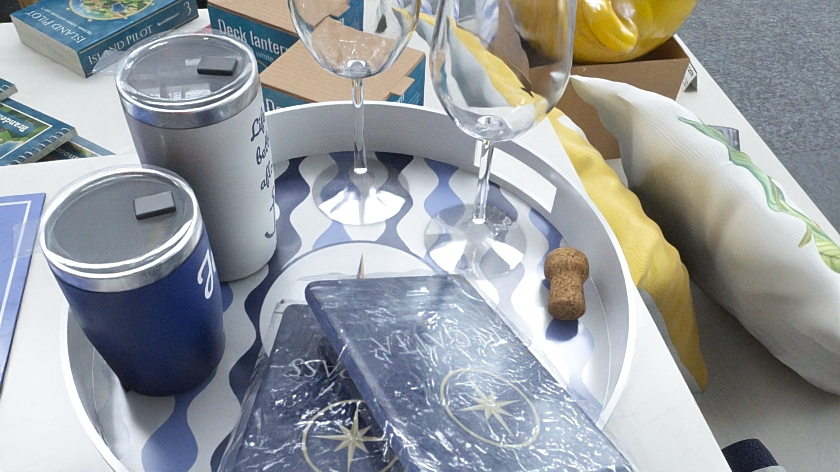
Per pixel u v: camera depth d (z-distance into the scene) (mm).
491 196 564
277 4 768
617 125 831
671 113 755
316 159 586
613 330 467
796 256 634
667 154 746
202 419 426
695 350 837
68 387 384
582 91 823
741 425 875
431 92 1011
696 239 793
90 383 435
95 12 1038
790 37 2147
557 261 484
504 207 556
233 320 475
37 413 429
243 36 774
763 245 658
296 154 585
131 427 421
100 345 389
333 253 518
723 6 2257
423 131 574
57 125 881
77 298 358
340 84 675
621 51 939
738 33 2151
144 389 424
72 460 410
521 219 548
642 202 847
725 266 732
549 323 482
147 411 428
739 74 2005
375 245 524
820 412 891
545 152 609
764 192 692
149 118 386
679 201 773
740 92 1946
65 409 432
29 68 1016
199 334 404
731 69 2020
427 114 560
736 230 685
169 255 353
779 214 660
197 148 399
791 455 850
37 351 458
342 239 527
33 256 511
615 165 1193
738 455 776
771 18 2218
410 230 536
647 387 456
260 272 503
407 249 523
